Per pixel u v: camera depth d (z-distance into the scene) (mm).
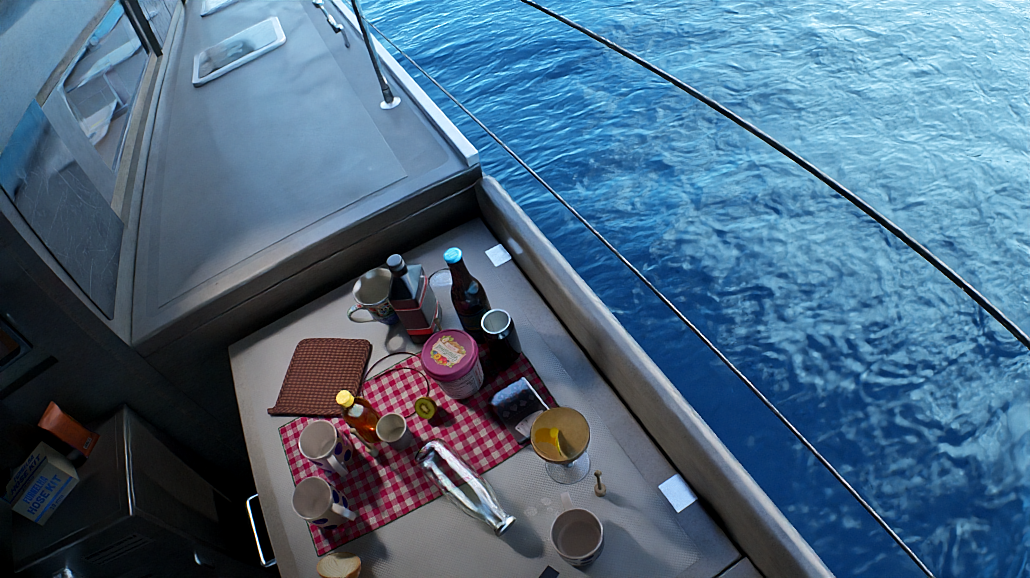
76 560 949
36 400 1003
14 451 1024
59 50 1178
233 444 1510
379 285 1193
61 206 991
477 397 1059
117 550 1014
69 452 1073
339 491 917
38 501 904
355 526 902
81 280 981
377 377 1115
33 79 983
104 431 1112
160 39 2476
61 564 924
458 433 1011
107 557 1008
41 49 1054
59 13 1214
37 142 943
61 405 1061
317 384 1115
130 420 1168
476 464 964
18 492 862
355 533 893
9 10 867
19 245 797
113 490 995
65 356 1001
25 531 905
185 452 1379
